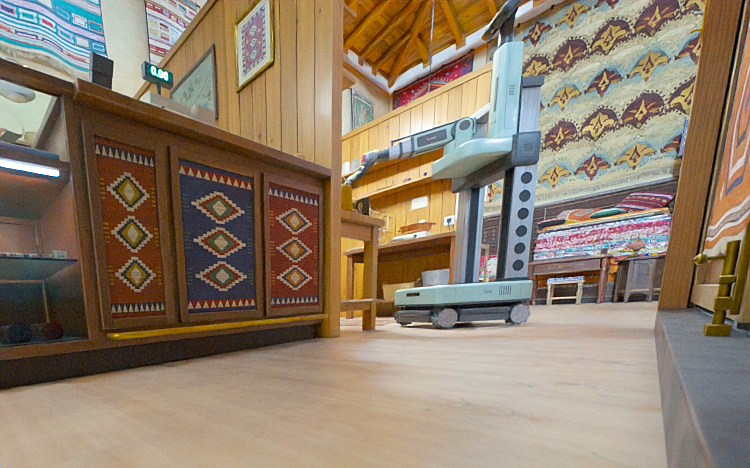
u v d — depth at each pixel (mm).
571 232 4273
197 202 1293
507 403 586
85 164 1028
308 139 1795
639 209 4052
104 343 1129
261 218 1517
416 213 3629
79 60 2951
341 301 2013
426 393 677
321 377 882
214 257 1369
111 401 764
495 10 4797
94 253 1075
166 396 780
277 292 1622
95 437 541
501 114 1791
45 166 976
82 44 2948
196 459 439
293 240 1656
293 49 1790
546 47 4580
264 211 1504
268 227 1527
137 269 1169
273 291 1604
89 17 2958
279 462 416
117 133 1071
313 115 1753
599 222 4078
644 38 3958
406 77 5979
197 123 1208
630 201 4134
